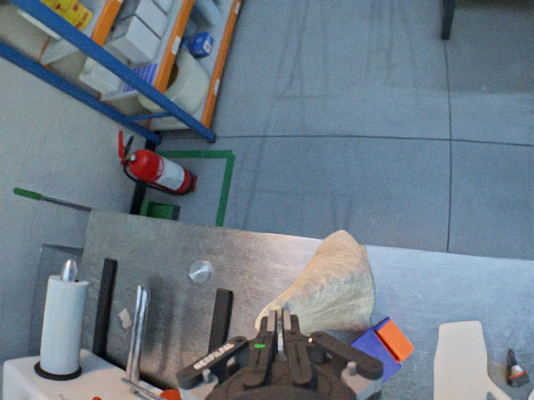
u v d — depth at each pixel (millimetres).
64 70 1196
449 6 1099
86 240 753
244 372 155
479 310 408
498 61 1186
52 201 1112
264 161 1520
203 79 1564
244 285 560
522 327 377
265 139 1546
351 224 1299
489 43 1216
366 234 1266
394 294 463
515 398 354
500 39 1198
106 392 483
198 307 585
